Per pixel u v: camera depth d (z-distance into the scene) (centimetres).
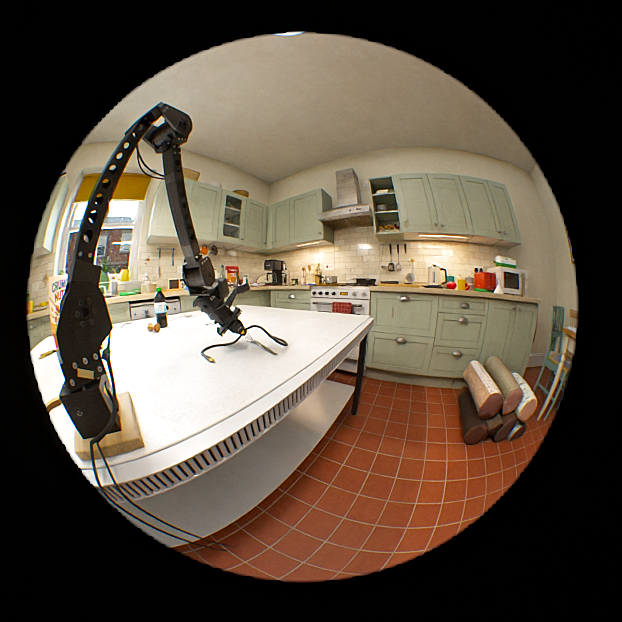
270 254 279.6
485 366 71.4
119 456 5.0
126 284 101.7
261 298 199.8
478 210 85.1
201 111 66.8
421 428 75.1
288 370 35.3
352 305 142.8
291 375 33.1
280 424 72.6
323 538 18.3
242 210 193.1
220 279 48.1
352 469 58.0
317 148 167.3
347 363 157.7
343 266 212.2
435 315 110.1
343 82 48.3
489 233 83.0
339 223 186.3
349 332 63.8
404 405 103.7
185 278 36.7
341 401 90.8
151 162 91.6
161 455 9.5
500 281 79.5
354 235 197.9
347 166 184.1
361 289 143.4
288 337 59.2
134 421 11.1
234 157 171.3
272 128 123.9
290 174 236.2
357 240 196.9
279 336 60.4
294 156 186.4
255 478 39.4
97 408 6.2
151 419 14.3
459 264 130.5
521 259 70.3
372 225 181.5
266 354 43.9
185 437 13.8
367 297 141.2
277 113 98.6
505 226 66.8
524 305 52.6
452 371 102.1
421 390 117.1
